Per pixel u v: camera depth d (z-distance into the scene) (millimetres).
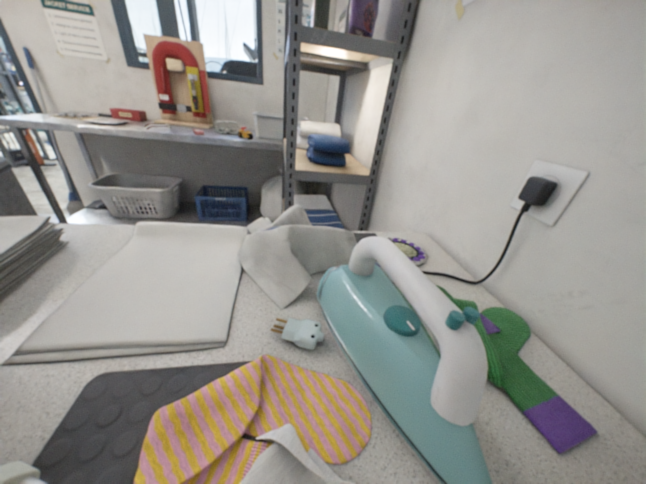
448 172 602
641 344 281
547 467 233
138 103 1932
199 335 306
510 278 439
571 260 349
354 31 826
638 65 285
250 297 383
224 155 2234
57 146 1902
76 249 437
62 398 237
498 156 465
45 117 1565
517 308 426
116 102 1907
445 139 614
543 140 387
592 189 326
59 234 434
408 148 788
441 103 630
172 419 218
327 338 333
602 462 242
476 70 519
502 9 460
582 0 338
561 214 360
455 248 576
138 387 250
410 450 230
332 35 735
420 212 718
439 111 637
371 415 255
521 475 225
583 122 336
